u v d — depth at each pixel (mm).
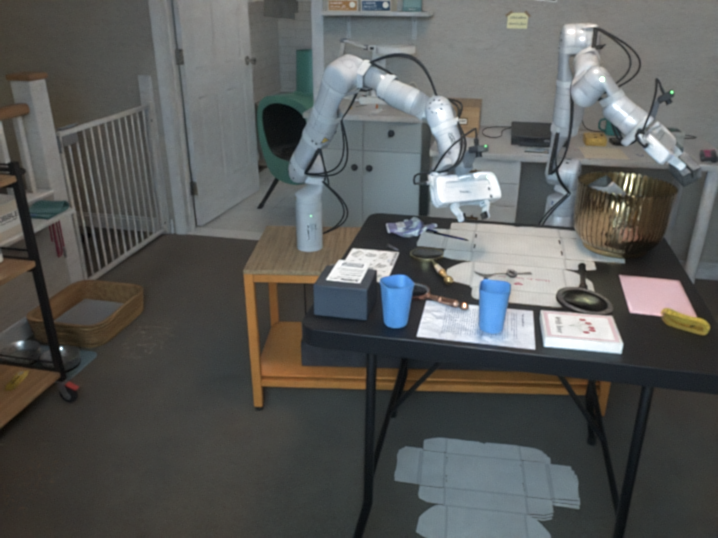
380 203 3114
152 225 3735
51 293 2894
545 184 3332
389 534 1765
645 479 1967
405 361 2093
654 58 2988
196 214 4005
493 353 1258
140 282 3278
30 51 3666
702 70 2965
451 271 1595
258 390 2241
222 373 2503
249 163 4559
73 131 2953
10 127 3897
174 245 3754
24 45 3659
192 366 2549
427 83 3257
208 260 3547
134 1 3417
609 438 2147
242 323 2878
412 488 1928
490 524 1787
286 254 2170
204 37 3791
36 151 2770
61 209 2662
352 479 1963
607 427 2201
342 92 1759
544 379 2206
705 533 1772
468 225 1908
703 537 1759
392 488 1928
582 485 1942
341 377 2222
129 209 3947
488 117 3259
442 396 2366
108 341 2716
